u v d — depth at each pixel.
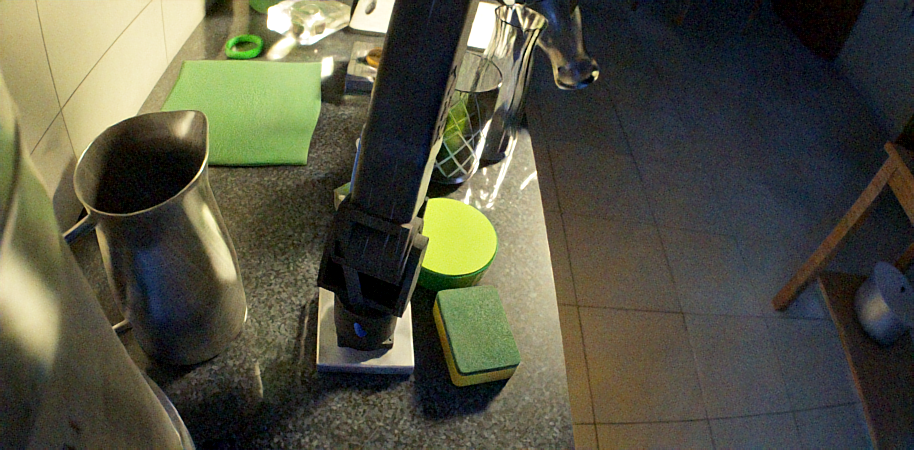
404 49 0.354
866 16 3.716
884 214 2.618
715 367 1.653
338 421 0.475
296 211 0.624
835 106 3.480
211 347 0.470
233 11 0.904
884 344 1.517
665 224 2.056
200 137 0.403
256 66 0.789
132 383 0.210
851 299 1.665
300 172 0.666
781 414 1.568
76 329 0.147
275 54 0.827
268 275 0.560
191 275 0.400
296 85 0.773
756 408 1.570
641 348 1.652
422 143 0.386
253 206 0.616
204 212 0.394
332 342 0.508
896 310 1.427
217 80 0.753
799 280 1.750
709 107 2.794
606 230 1.963
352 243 0.436
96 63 0.528
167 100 0.703
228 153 0.657
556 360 0.563
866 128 3.428
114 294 0.407
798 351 1.765
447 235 0.600
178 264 0.384
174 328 0.421
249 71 0.777
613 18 3.297
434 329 0.560
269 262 0.571
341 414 0.480
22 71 0.372
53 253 0.137
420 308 0.574
